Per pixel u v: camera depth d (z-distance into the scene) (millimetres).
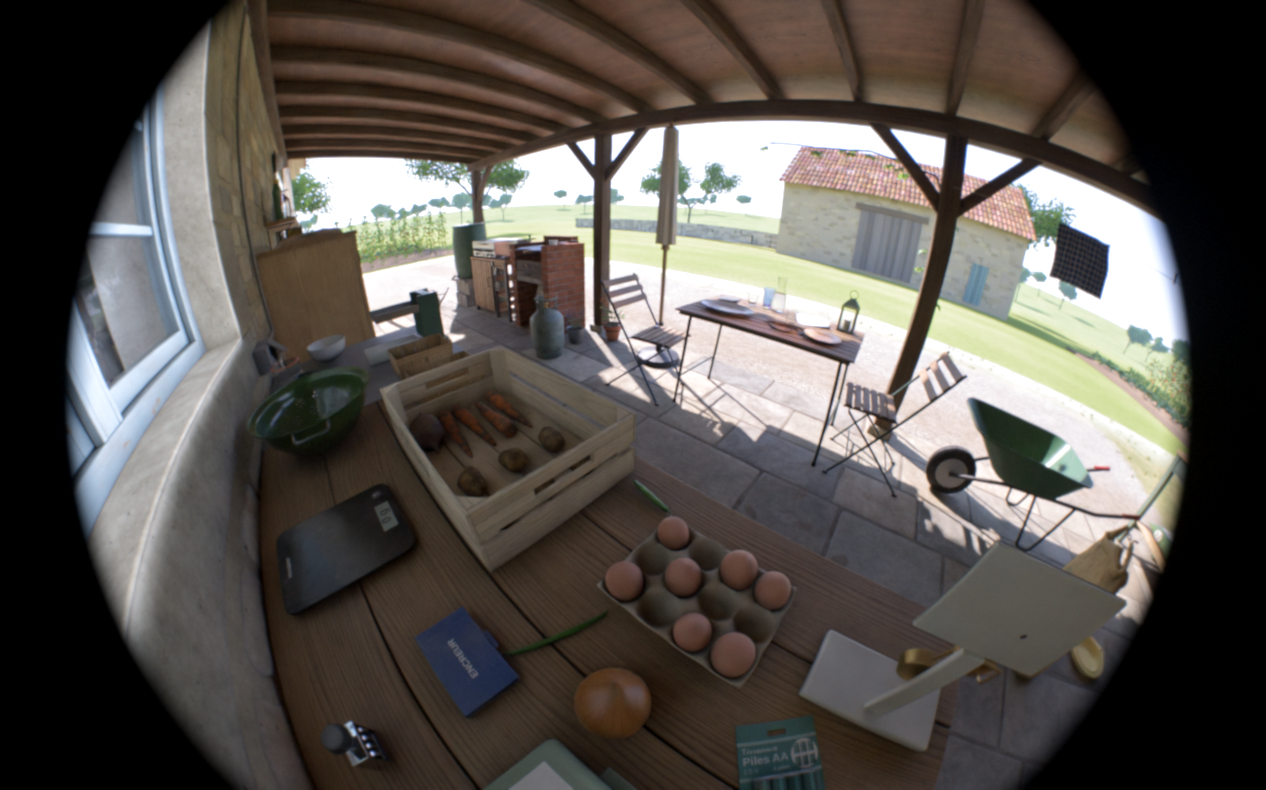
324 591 290
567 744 215
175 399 288
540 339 2950
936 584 1063
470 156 4322
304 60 895
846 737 196
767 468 1850
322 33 803
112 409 134
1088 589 68
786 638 310
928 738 157
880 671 240
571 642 313
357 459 540
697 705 252
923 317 1664
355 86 1509
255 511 375
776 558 411
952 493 1509
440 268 8653
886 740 179
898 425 1437
